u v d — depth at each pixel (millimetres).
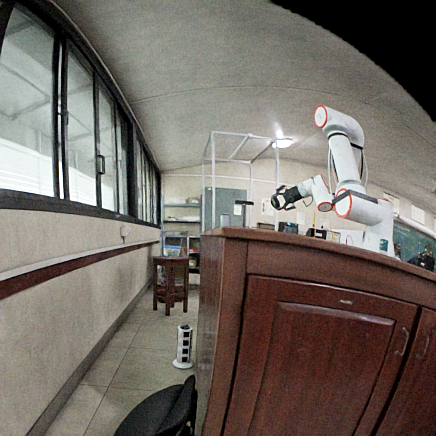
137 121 2495
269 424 817
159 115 2385
